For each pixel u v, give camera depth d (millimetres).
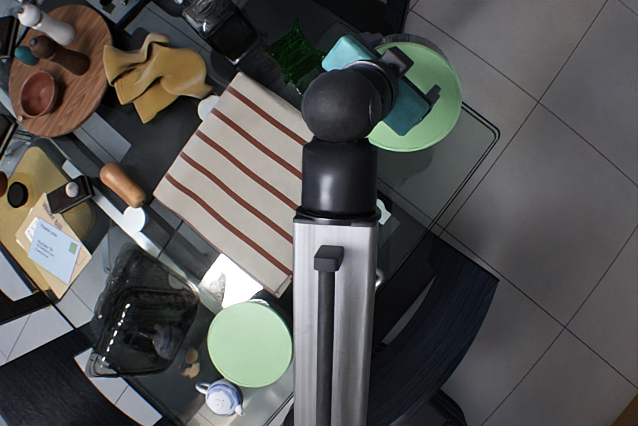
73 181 1039
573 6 1615
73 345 1285
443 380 809
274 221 997
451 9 1690
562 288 1607
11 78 1087
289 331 909
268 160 1002
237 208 1010
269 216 999
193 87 993
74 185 1021
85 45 1049
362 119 413
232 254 1008
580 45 1610
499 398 1631
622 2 1582
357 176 421
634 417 1452
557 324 1606
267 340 909
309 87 426
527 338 1623
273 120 1001
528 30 1643
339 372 455
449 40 1689
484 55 1668
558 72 1625
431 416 1405
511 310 1635
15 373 1062
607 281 1580
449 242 1676
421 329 1019
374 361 1105
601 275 1584
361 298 435
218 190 1018
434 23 1699
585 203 1601
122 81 1035
